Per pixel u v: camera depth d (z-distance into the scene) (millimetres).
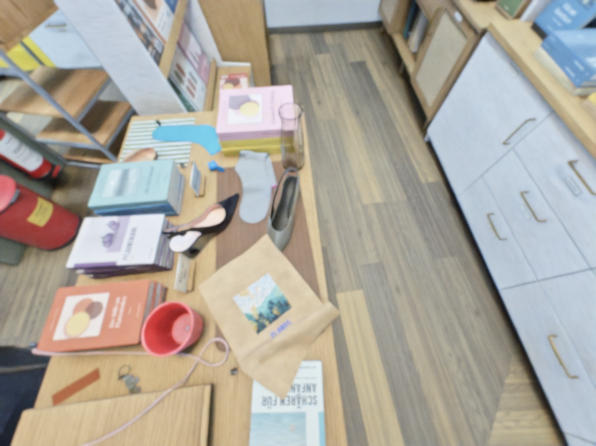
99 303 518
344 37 2516
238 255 647
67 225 1446
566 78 923
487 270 1388
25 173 1414
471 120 1342
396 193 1635
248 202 716
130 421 438
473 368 1173
